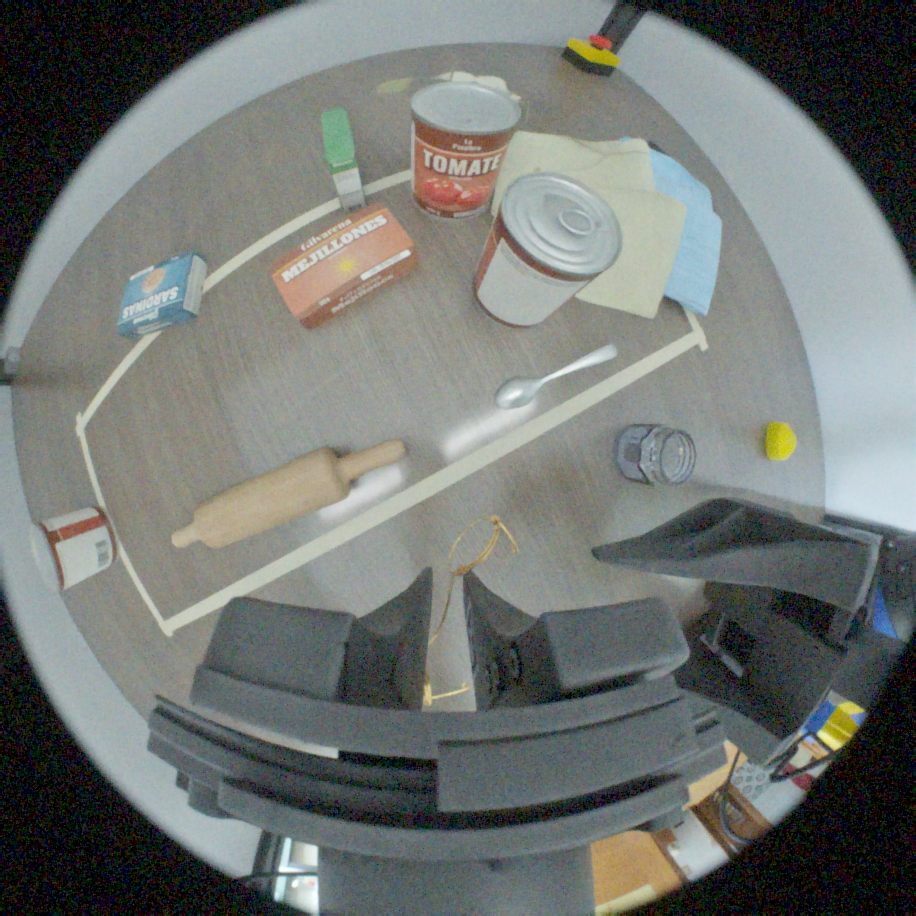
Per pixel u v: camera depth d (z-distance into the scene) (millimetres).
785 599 86
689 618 309
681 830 1784
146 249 182
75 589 188
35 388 150
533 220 139
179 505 219
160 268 169
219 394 219
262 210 206
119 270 176
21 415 140
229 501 192
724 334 283
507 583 267
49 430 168
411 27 143
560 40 194
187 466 219
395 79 200
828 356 273
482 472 255
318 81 183
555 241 141
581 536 273
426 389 244
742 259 284
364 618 73
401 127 214
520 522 263
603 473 270
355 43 148
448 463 251
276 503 195
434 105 123
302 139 199
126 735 149
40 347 145
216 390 218
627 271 237
